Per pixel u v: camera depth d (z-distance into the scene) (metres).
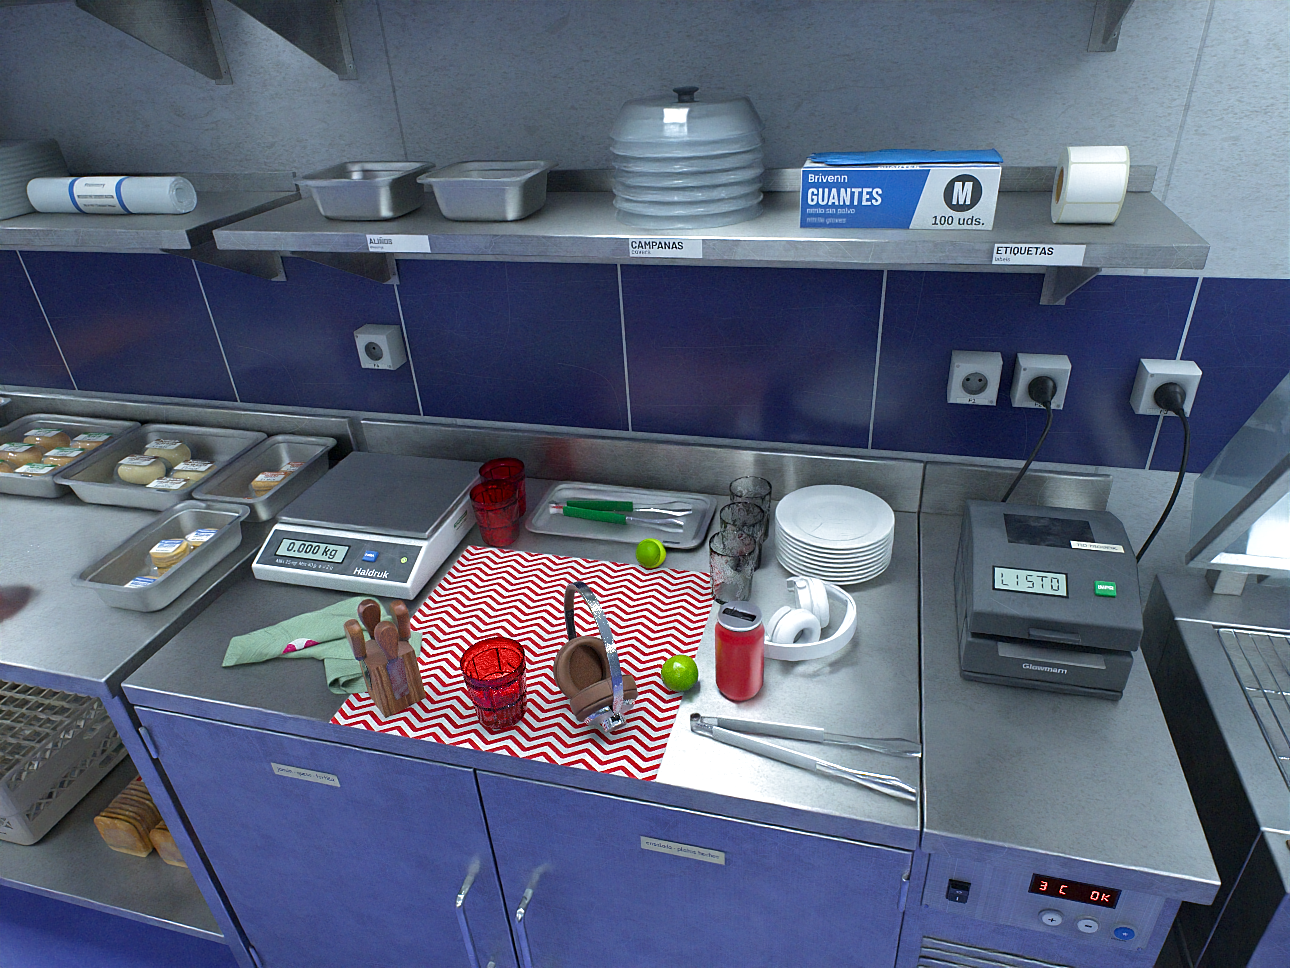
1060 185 1.067
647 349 1.526
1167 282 1.250
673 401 1.565
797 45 1.221
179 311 1.762
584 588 1.041
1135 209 1.105
